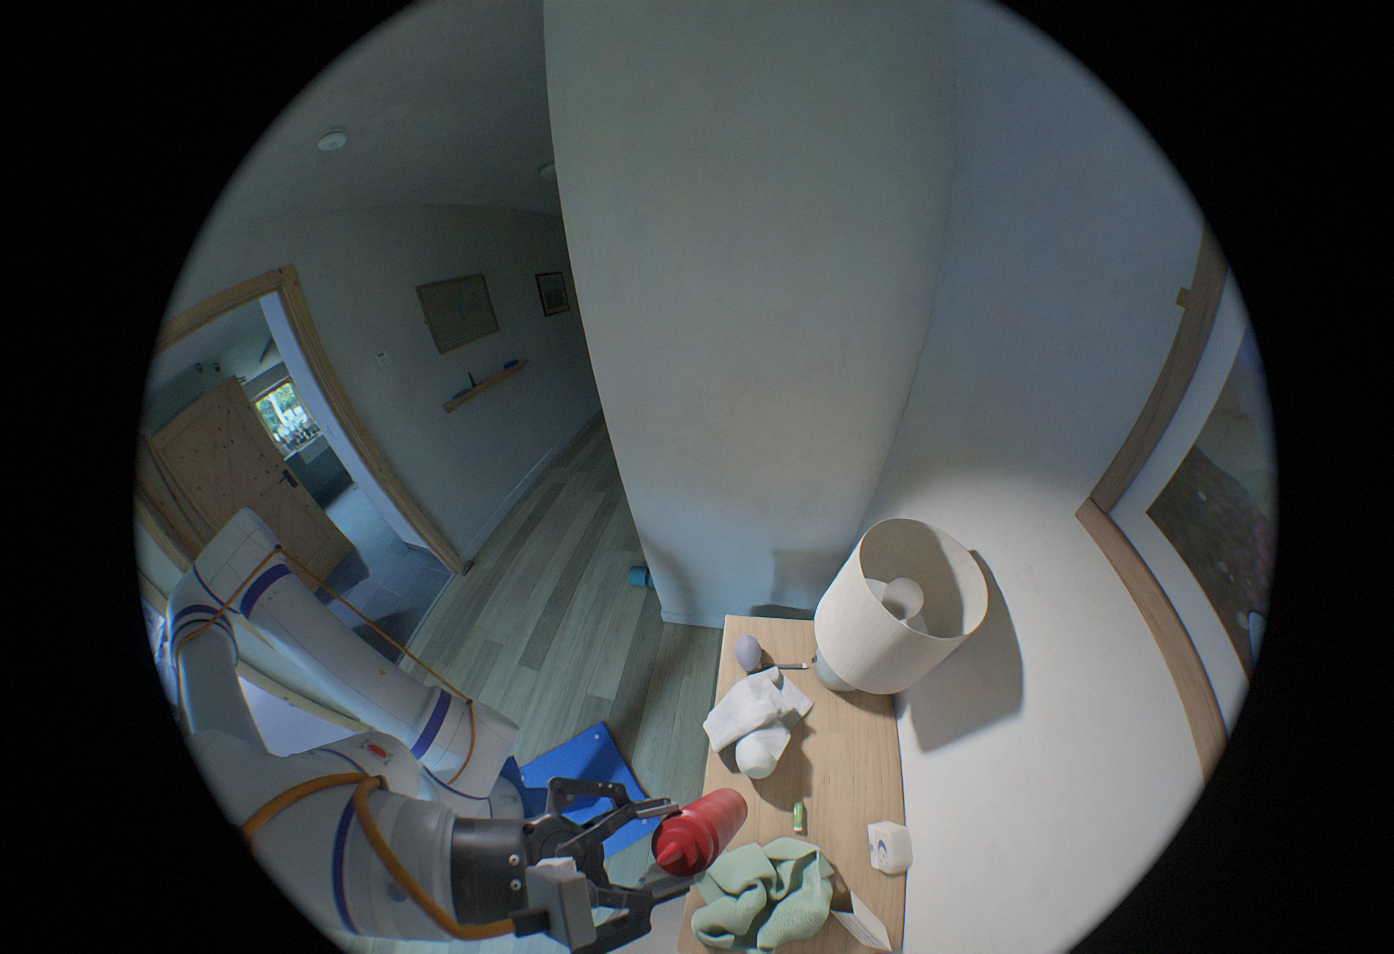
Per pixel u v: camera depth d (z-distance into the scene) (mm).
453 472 1630
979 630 308
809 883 253
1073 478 183
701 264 459
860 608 320
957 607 341
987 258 255
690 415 685
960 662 332
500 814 385
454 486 1647
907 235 353
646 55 187
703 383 626
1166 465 75
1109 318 109
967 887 126
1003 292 246
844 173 308
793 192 349
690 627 1445
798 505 826
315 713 552
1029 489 248
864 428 633
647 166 340
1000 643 263
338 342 730
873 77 171
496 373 1884
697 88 235
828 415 630
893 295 433
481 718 417
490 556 1827
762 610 1274
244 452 743
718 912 217
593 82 220
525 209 1652
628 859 666
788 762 434
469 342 1569
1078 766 98
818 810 360
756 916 224
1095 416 149
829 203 350
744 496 833
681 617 1409
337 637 271
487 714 433
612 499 2240
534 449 2486
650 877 587
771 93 231
